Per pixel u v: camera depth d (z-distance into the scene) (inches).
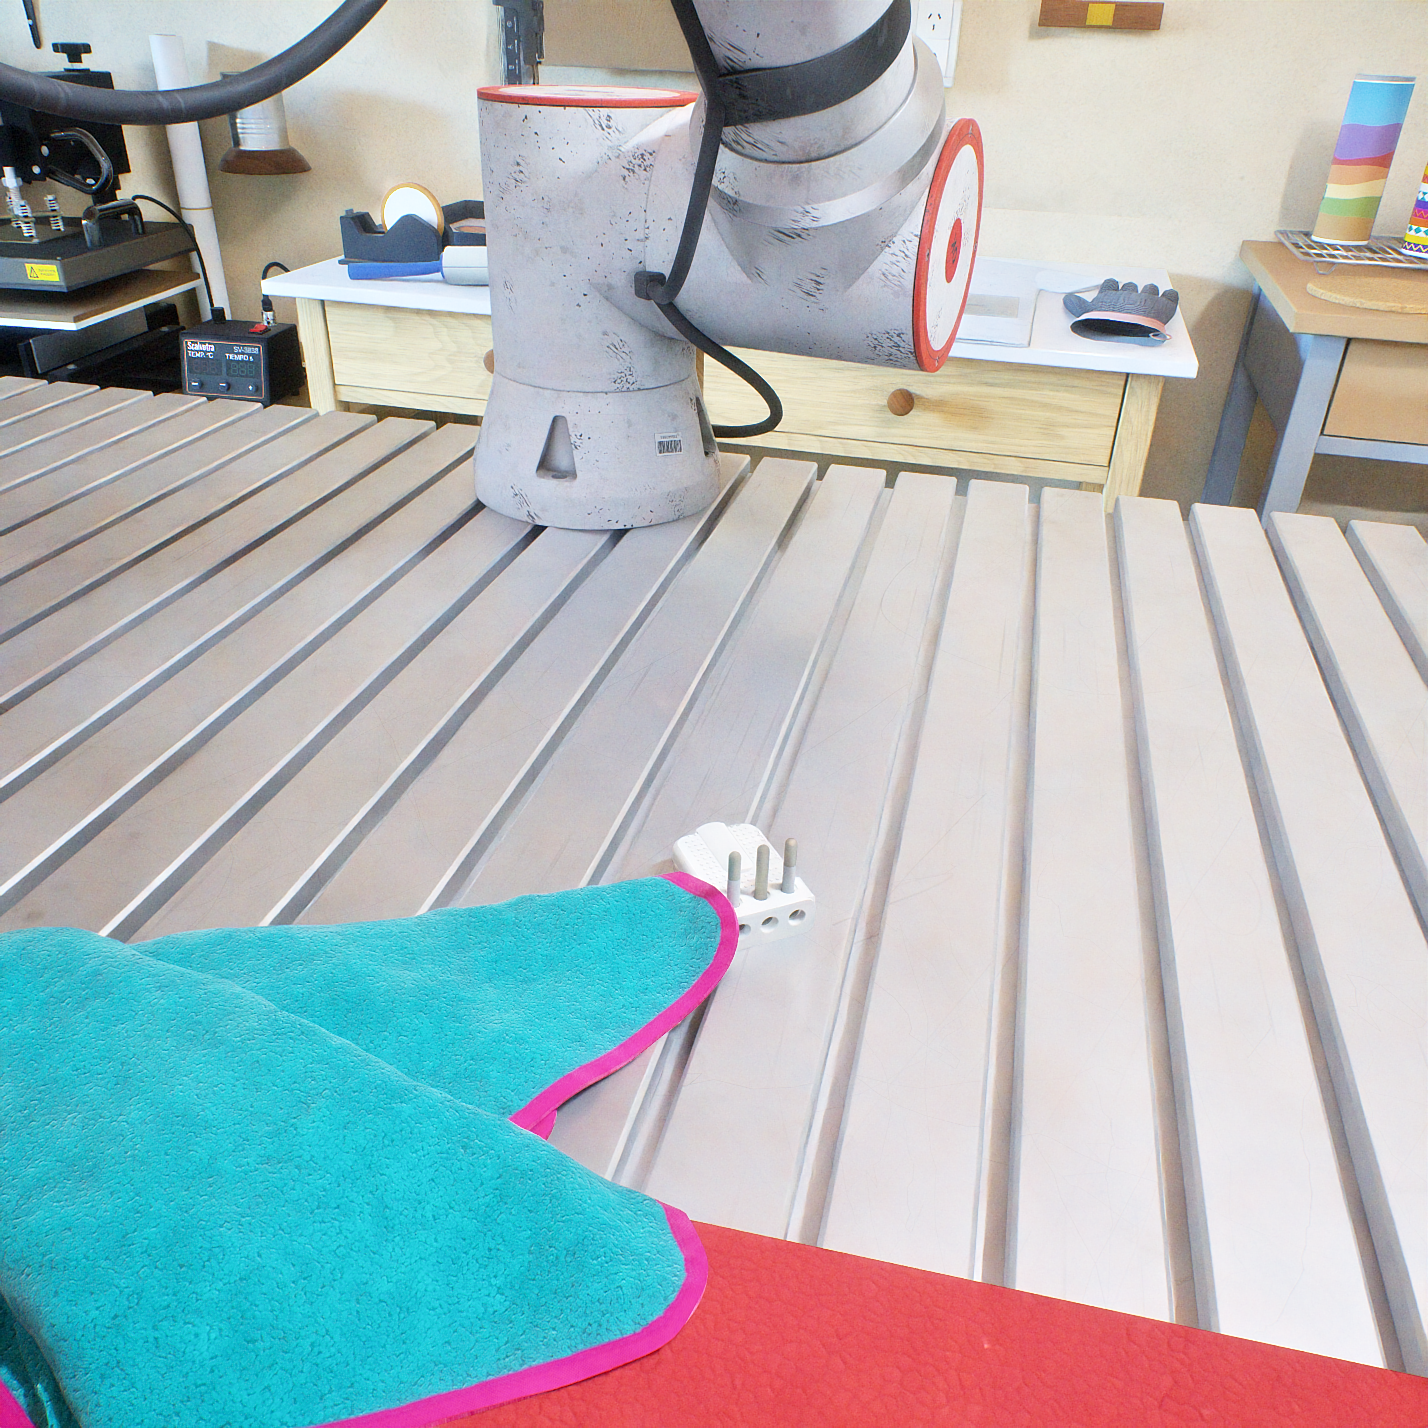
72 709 19.04
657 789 18.38
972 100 72.00
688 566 25.79
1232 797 17.78
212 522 25.95
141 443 30.37
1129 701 21.18
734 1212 11.40
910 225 21.05
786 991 13.99
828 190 19.98
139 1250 9.67
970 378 57.23
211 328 75.00
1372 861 16.50
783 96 18.69
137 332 84.07
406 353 64.23
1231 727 19.62
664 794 17.44
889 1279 10.66
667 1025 13.36
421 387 64.99
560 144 22.85
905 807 17.39
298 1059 11.36
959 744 18.86
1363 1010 13.99
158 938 13.58
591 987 13.75
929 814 17.18
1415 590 24.57
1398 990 14.29
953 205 22.21
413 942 13.91
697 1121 12.32
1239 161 70.00
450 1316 10.09
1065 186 72.98
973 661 21.31
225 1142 10.55
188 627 21.62
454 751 18.28
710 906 14.39
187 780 17.41
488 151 23.88
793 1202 11.83
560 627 22.03
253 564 24.09
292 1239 10.10
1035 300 63.67
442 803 17.09
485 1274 10.35
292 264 88.67
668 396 26.01
